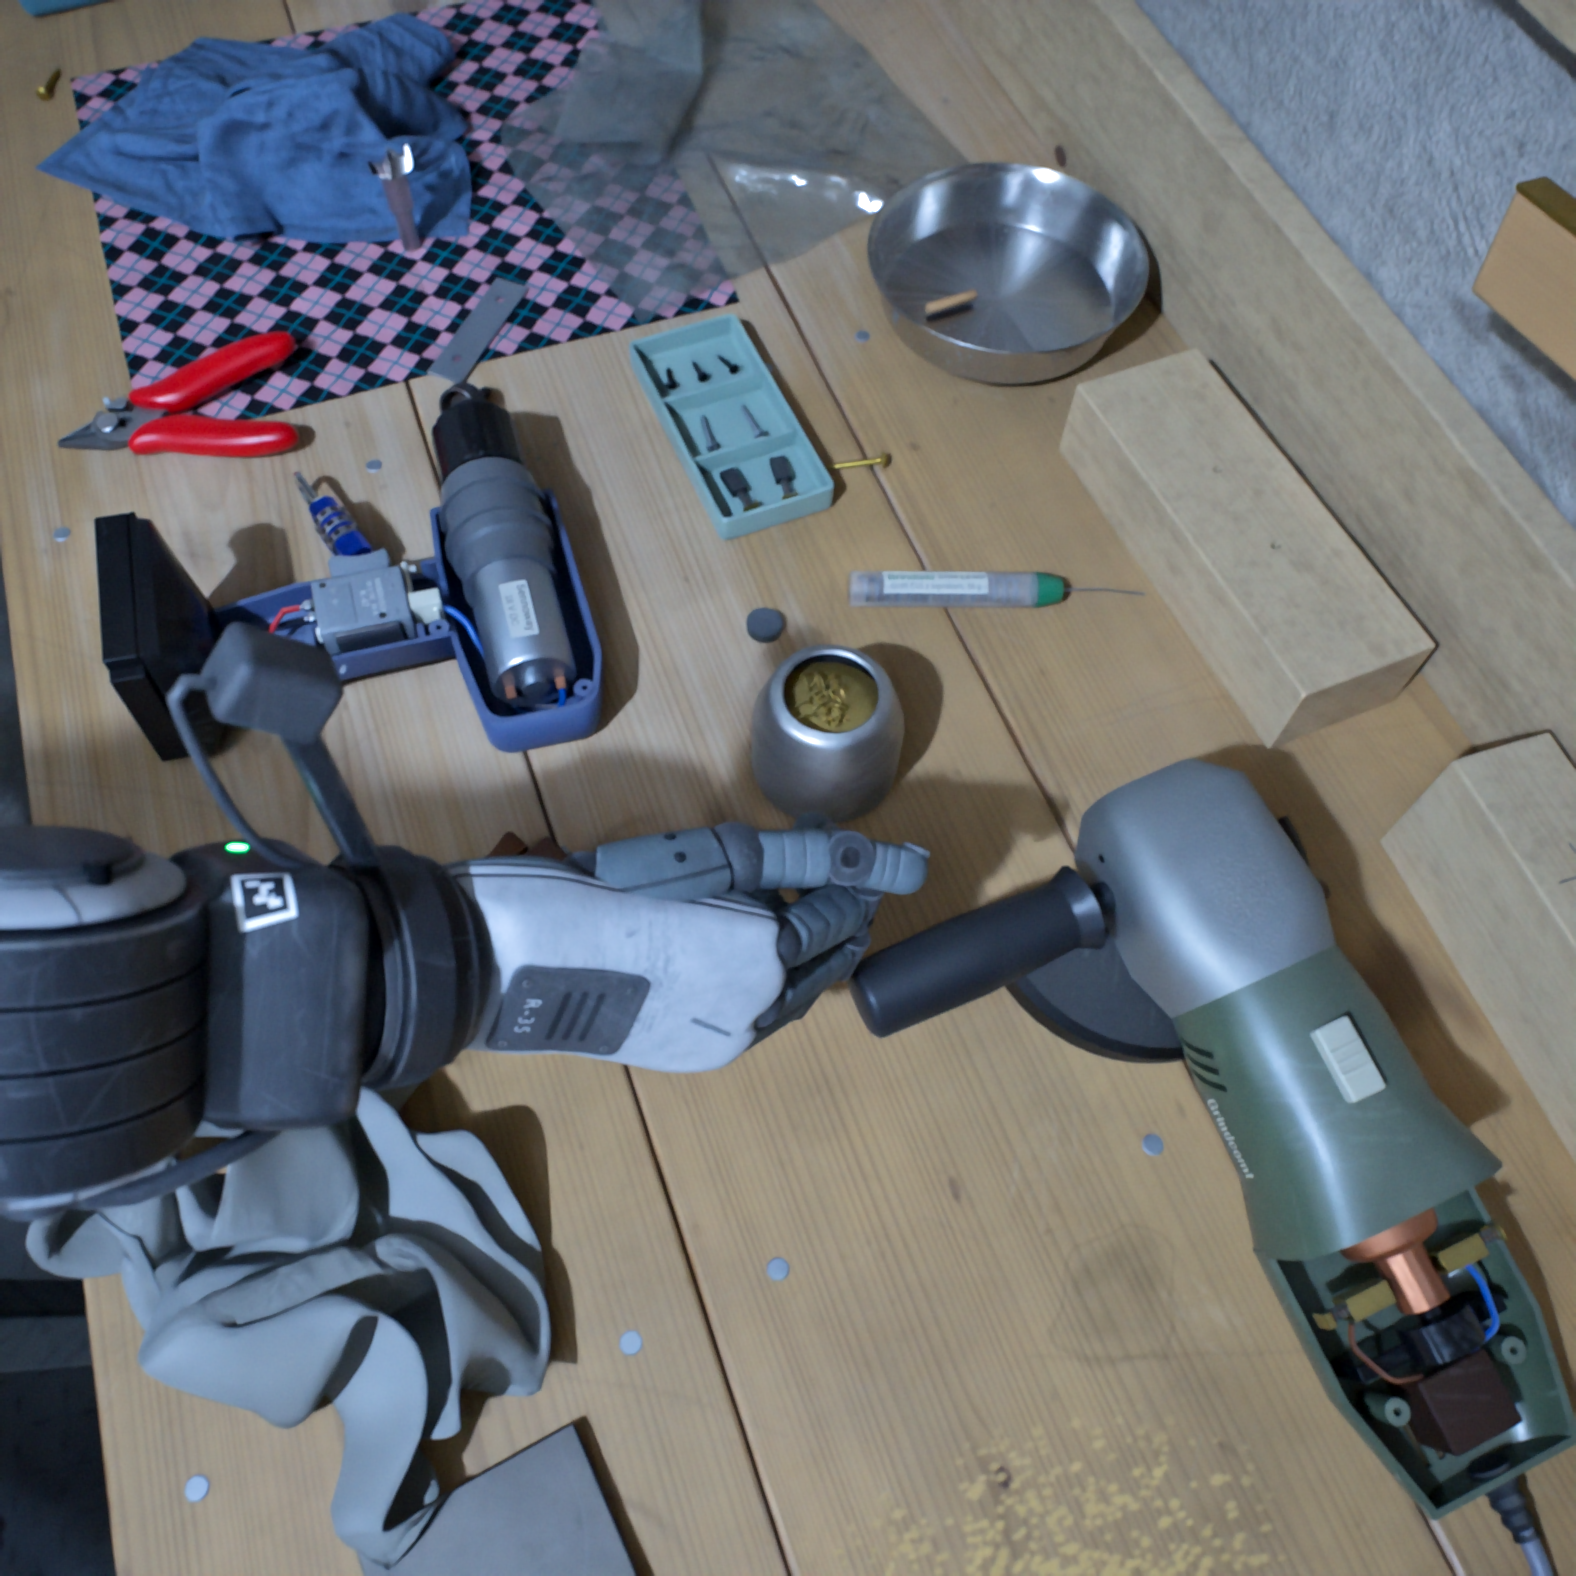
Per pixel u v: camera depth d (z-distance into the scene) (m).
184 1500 0.453
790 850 0.397
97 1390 0.470
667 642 0.628
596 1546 0.442
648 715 0.608
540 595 0.581
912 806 0.588
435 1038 0.340
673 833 0.390
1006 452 0.690
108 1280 0.487
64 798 0.582
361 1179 0.499
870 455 0.688
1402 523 0.608
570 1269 0.491
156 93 0.806
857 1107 0.523
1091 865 0.497
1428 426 0.575
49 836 0.301
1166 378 0.654
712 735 0.604
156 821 0.578
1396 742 0.608
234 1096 0.321
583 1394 0.471
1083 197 0.730
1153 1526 0.454
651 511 0.666
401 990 0.333
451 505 0.605
